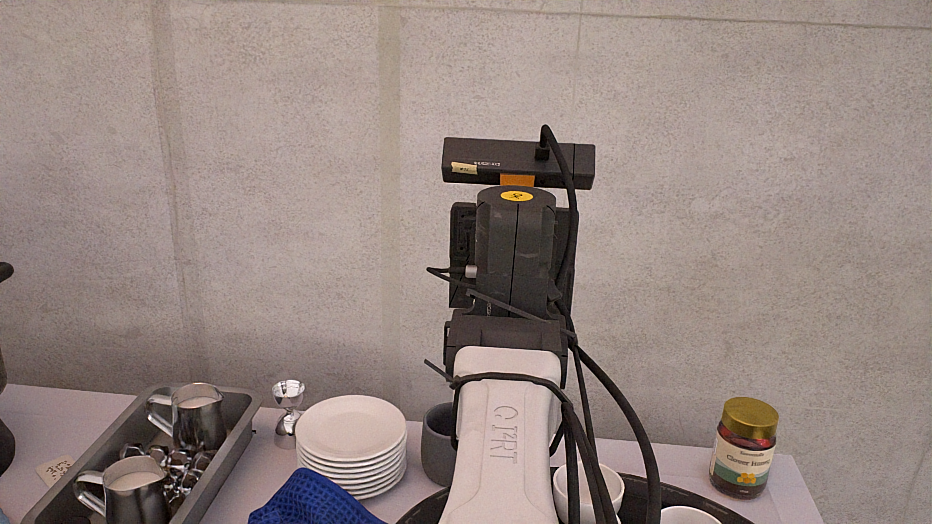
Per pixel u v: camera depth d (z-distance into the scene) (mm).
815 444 1216
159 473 873
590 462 368
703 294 1143
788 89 1014
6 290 1276
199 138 1134
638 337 1183
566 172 558
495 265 515
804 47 989
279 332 1249
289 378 1283
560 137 1071
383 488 963
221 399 992
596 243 1126
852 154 1034
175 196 1177
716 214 1092
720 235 1103
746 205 1081
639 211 1102
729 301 1140
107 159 1159
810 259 1097
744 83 1020
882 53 982
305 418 998
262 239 1186
